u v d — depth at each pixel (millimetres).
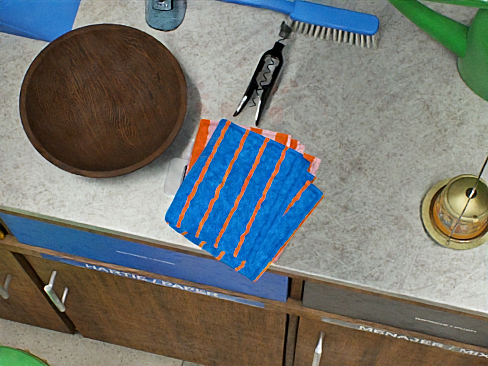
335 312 2022
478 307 1770
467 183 1729
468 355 2065
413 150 1854
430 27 1799
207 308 2200
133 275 2083
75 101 1872
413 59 1905
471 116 1871
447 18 1810
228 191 1785
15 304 2627
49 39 1921
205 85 1894
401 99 1882
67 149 1826
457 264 1792
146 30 1927
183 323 2387
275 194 1799
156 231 1815
